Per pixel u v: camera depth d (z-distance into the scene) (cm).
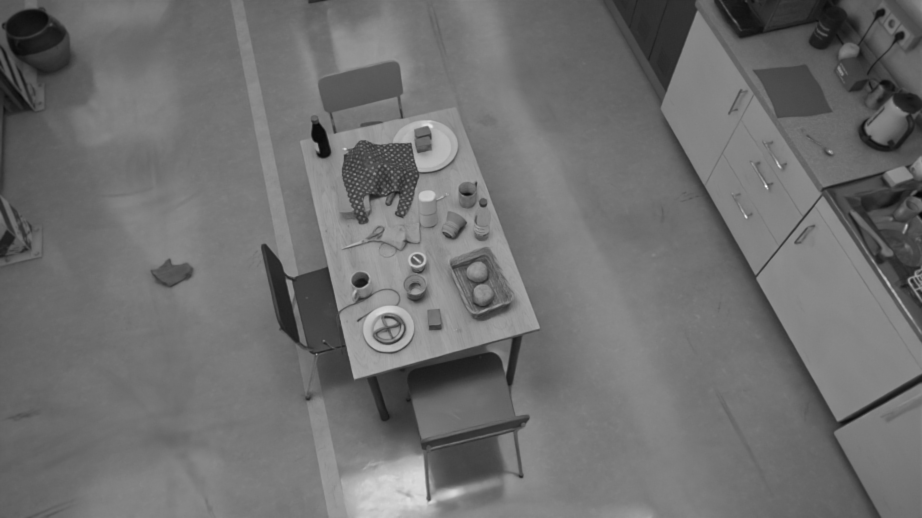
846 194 280.6
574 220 379.9
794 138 294.6
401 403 327.5
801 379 336.3
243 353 338.8
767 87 308.7
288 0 463.3
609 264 366.5
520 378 334.5
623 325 349.1
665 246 372.5
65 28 421.7
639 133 410.9
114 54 436.6
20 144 400.3
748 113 323.7
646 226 378.6
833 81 311.3
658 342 344.8
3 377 331.0
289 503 304.5
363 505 304.5
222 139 404.2
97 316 347.4
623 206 384.9
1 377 331.0
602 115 417.4
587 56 441.6
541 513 303.9
